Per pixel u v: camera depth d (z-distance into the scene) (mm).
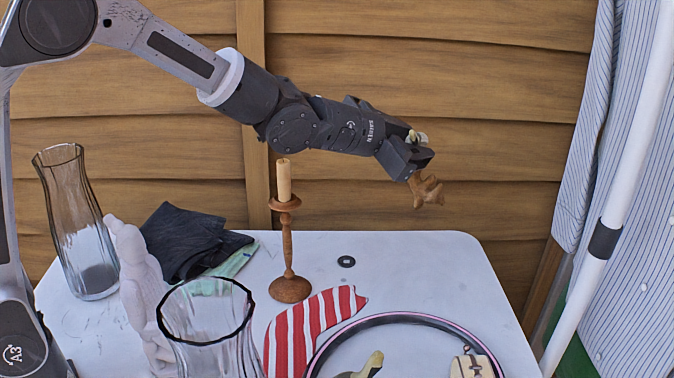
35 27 247
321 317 549
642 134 374
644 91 361
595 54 558
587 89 586
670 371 424
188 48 352
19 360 322
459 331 519
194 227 628
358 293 596
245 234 679
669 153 424
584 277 466
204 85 376
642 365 432
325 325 539
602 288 539
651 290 454
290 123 441
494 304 580
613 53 556
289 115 434
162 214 653
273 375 467
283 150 463
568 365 738
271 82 421
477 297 592
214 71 376
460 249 689
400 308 573
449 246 695
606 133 562
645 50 446
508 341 521
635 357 450
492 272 640
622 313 498
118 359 471
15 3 233
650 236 461
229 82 383
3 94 265
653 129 369
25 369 329
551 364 534
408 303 581
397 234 720
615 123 515
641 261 477
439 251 683
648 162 466
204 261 590
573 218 618
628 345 471
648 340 435
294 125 445
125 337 502
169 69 351
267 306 568
